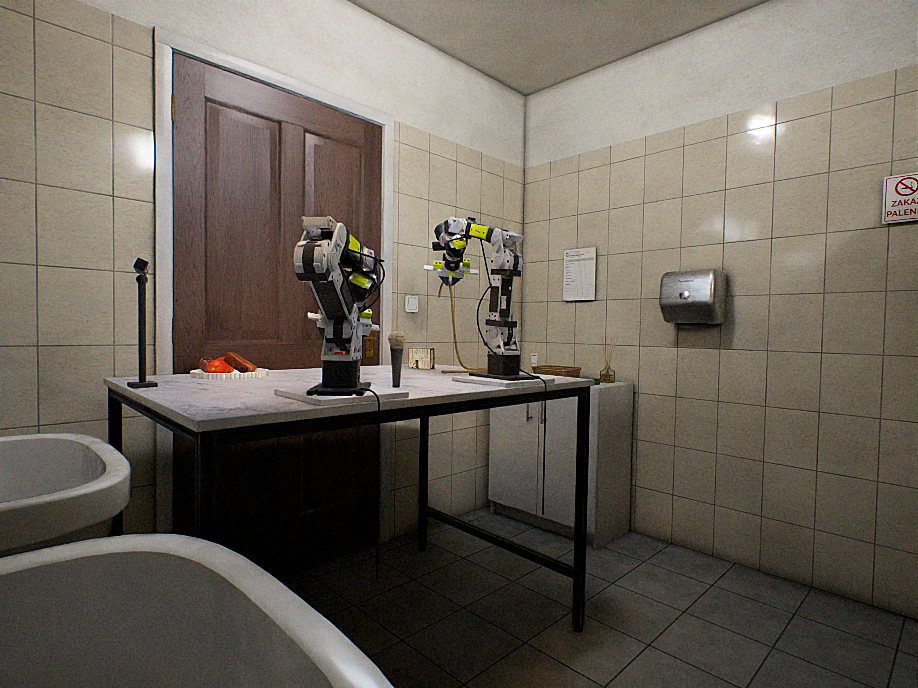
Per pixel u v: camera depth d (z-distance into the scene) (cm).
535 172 317.3
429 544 253.3
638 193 269.7
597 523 249.9
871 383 201.9
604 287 284.5
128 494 73.4
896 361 196.5
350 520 241.5
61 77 160.1
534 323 319.2
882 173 198.8
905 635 183.0
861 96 203.1
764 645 175.7
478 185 294.4
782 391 223.7
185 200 186.5
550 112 308.9
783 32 221.9
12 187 152.9
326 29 223.5
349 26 231.4
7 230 152.5
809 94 215.4
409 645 172.4
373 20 240.3
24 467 94.3
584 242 293.2
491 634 179.4
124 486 71.7
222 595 44.1
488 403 145.3
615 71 278.3
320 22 221.3
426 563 232.8
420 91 261.8
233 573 44.2
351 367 121.3
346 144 234.0
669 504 259.9
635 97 270.3
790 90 220.3
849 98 205.8
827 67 210.9
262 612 39.2
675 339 256.7
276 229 212.2
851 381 206.4
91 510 65.7
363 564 230.7
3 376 153.0
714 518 244.5
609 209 281.8
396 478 259.8
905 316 194.4
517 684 154.3
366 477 247.0
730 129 237.5
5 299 152.7
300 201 218.1
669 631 183.0
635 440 272.5
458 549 248.1
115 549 48.8
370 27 239.3
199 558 47.2
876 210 200.2
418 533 247.1
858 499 205.2
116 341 172.9
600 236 285.9
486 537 214.8
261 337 209.3
